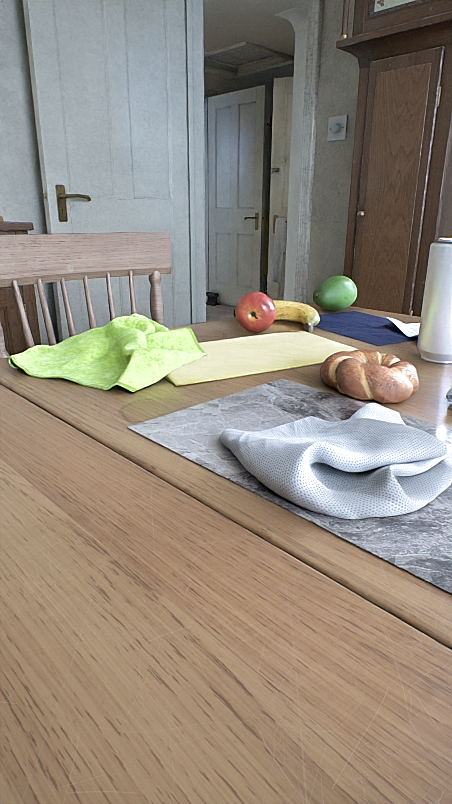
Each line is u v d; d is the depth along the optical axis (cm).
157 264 113.5
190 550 30.5
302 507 34.4
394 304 176.0
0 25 209.2
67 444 44.2
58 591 27.1
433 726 20.1
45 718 20.3
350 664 22.9
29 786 17.9
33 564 29.2
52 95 209.7
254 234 495.4
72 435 45.9
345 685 21.9
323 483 37.1
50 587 27.4
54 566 29.0
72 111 218.0
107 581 27.9
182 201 269.5
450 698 21.3
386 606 26.5
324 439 41.4
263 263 550.7
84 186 229.9
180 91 252.4
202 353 69.2
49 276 100.4
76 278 104.7
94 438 46.0
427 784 18.1
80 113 220.6
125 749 19.2
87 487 37.3
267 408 52.2
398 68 157.1
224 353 71.3
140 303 267.3
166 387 58.6
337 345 75.2
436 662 23.0
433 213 160.9
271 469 35.6
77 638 24.2
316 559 29.8
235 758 18.9
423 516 33.9
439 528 32.6
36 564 29.2
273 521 33.4
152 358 60.2
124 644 23.9
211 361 67.5
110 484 37.8
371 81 164.0
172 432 46.4
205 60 447.9
